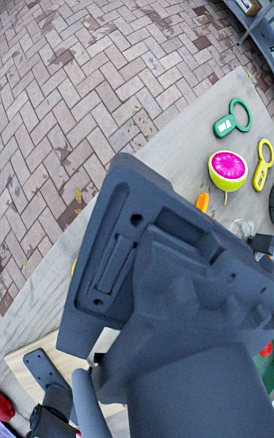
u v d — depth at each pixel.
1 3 0.639
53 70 0.941
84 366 0.246
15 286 0.820
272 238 0.278
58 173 0.962
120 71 1.100
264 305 0.052
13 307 0.217
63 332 0.063
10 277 0.810
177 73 1.236
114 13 1.086
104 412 0.246
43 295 0.242
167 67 1.212
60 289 0.254
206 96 0.355
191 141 0.338
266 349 0.330
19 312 0.221
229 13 1.493
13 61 0.812
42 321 0.237
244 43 1.516
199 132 0.345
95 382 0.051
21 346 0.213
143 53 1.159
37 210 0.908
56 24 0.927
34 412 0.126
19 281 0.835
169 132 0.325
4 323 0.204
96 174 1.040
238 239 0.057
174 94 1.219
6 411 0.129
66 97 0.979
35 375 0.200
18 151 0.864
